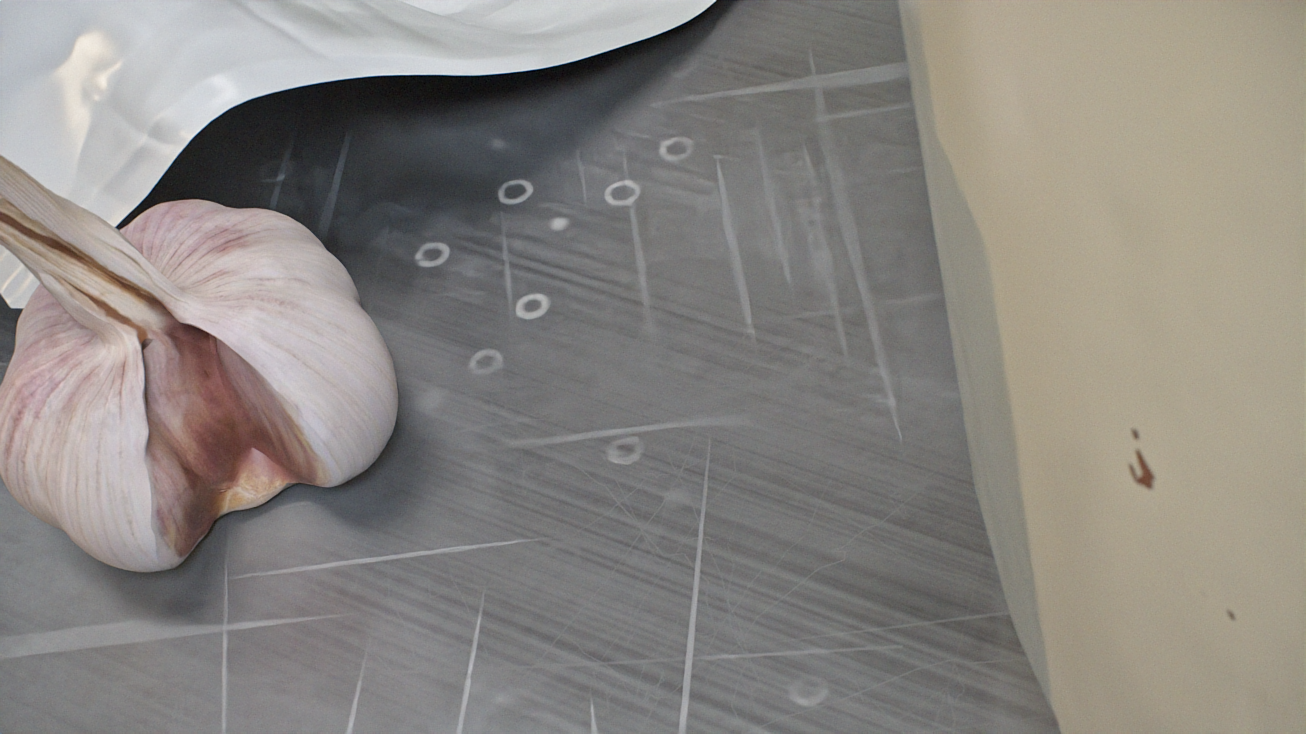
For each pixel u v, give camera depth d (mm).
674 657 346
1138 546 216
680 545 359
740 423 374
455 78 441
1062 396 219
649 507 365
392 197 422
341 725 348
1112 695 243
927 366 375
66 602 373
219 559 373
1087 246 196
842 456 366
